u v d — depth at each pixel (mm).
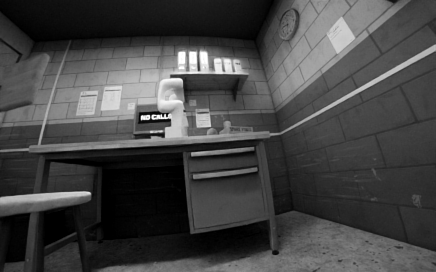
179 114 966
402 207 587
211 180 808
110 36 1711
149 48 1779
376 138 716
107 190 1225
